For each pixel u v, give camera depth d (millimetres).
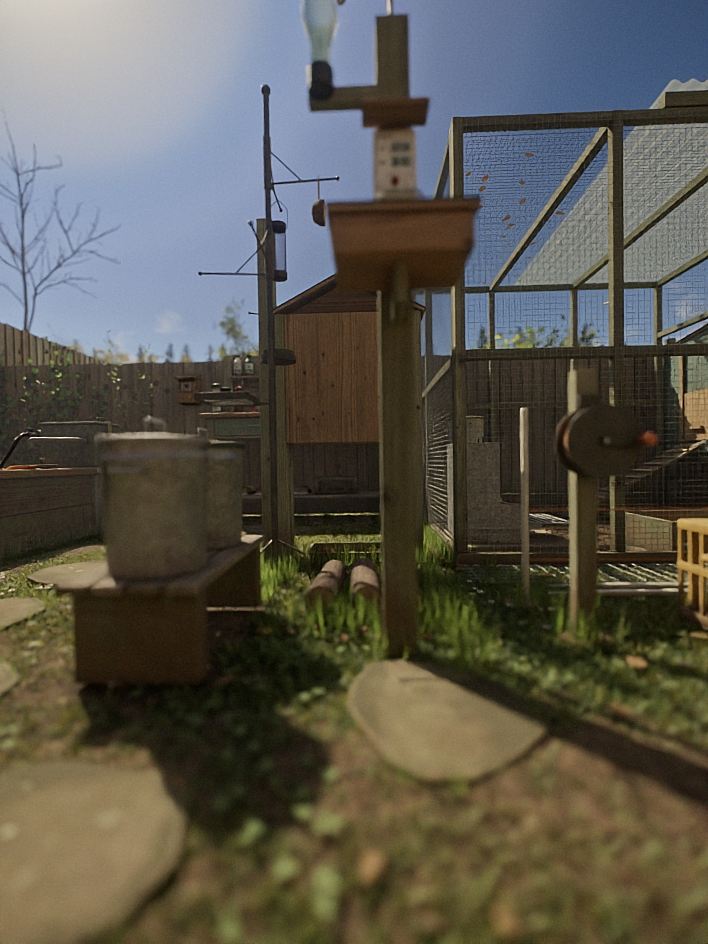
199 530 1011
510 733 735
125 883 483
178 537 960
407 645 968
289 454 2163
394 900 479
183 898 483
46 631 1275
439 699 844
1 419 4106
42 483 2584
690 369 3468
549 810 588
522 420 1379
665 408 3764
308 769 666
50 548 2537
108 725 804
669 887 476
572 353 1921
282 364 1945
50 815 578
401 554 1048
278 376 2037
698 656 1011
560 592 1489
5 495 2319
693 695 887
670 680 933
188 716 836
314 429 2036
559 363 3837
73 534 2848
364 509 3993
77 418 4059
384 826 568
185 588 883
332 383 2030
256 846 549
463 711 802
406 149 1008
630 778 638
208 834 565
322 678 968
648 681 953
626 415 1010
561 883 494
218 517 1250
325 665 1010
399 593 1049
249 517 3935
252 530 3000
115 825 561
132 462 919
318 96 1020
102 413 3999
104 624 931
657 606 1418
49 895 470
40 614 1405
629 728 759
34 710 857
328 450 4016
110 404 4085
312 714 822
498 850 533
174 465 949
